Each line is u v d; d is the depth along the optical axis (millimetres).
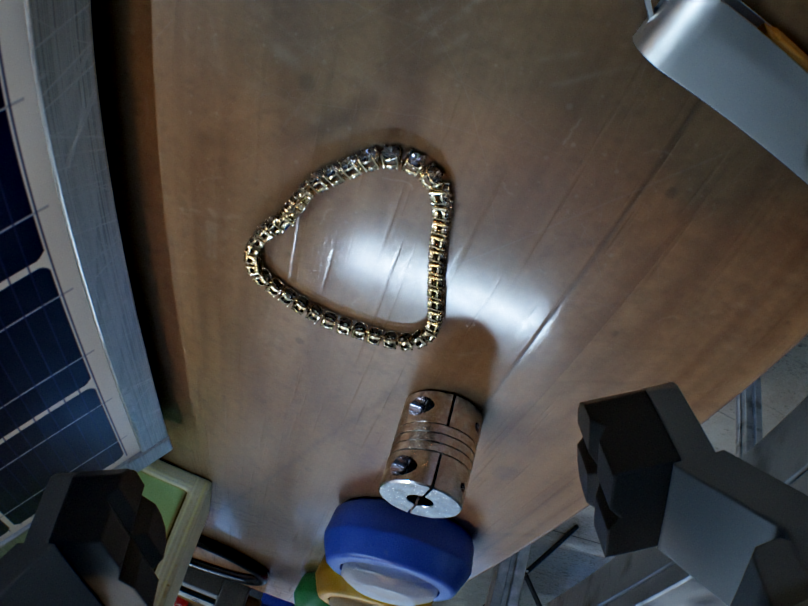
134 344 197
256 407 240
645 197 122
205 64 125
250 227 161
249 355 211
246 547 422
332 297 175
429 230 146
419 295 164
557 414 189
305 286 174
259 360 212
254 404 239
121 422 227
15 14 93
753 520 66
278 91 126
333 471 268
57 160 126
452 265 153
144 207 167
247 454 281
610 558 2407
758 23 85
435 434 186
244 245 168
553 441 202
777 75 83
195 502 317
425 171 133
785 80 83
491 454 219
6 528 213
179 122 139
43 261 145
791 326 135
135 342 197
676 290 138
